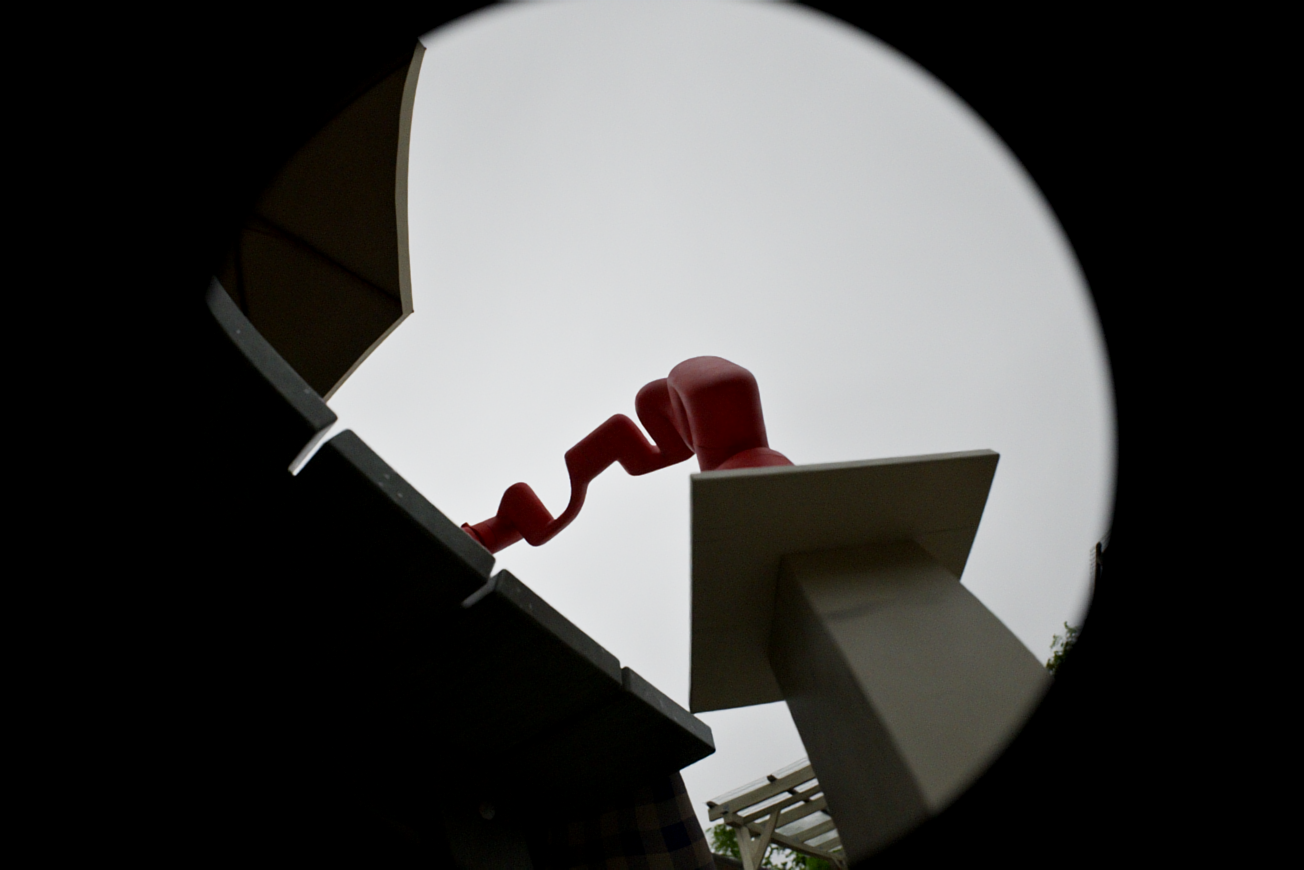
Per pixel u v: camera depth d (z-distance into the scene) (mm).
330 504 239
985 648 180
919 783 127
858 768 171
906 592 224
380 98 1189
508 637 290
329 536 247
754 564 267
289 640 279
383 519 246
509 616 283
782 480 245
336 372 1482
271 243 1469
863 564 250
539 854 358
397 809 286
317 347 1483
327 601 267
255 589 259
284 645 280
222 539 241
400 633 282
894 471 250
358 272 1443
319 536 247
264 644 279
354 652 286
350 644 283
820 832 4001
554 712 326
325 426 233
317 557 253
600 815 410
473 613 279
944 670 173
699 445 515
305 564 254
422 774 310
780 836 3796
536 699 318
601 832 392
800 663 240
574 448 851
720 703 319
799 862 18324
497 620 283
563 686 314
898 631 198
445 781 306
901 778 138
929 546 277
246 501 233
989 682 162
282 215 1429
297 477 231
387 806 281
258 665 270
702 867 316
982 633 189
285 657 285
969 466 255
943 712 153
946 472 254
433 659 294
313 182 1341
